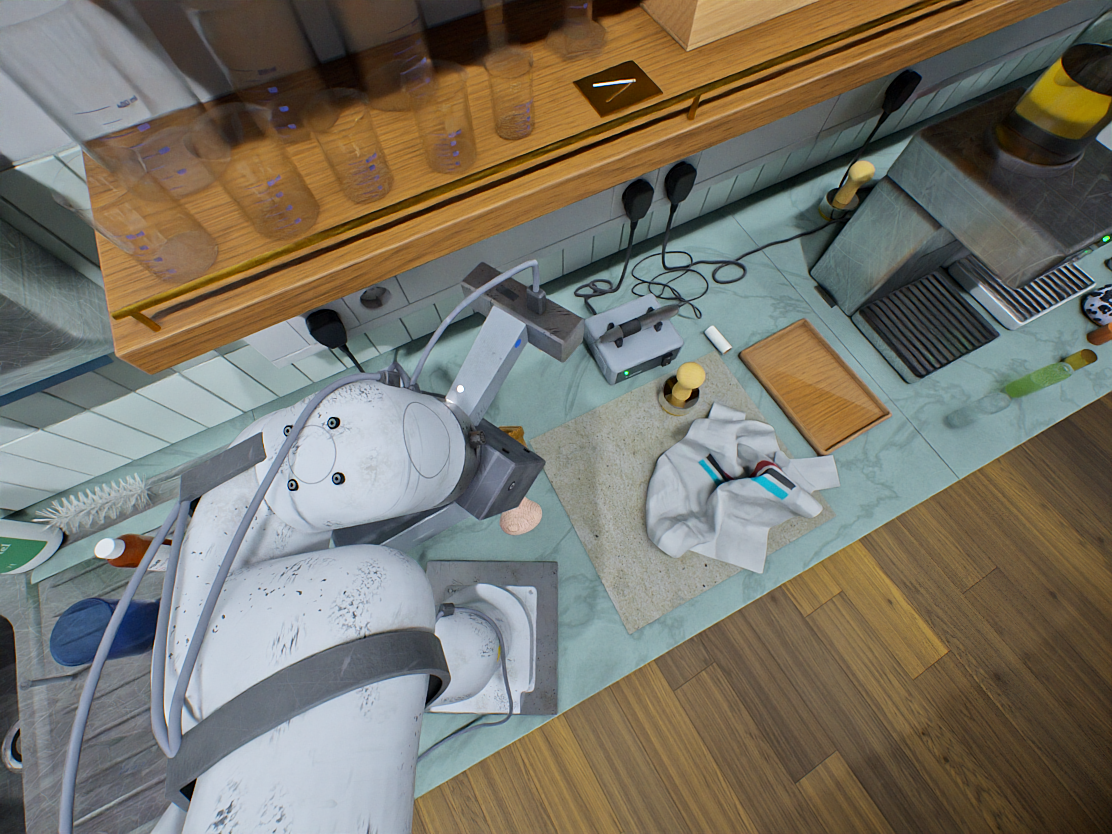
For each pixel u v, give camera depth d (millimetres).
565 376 787
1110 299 782
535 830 1292
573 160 368
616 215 683
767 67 370
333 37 413
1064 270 809
